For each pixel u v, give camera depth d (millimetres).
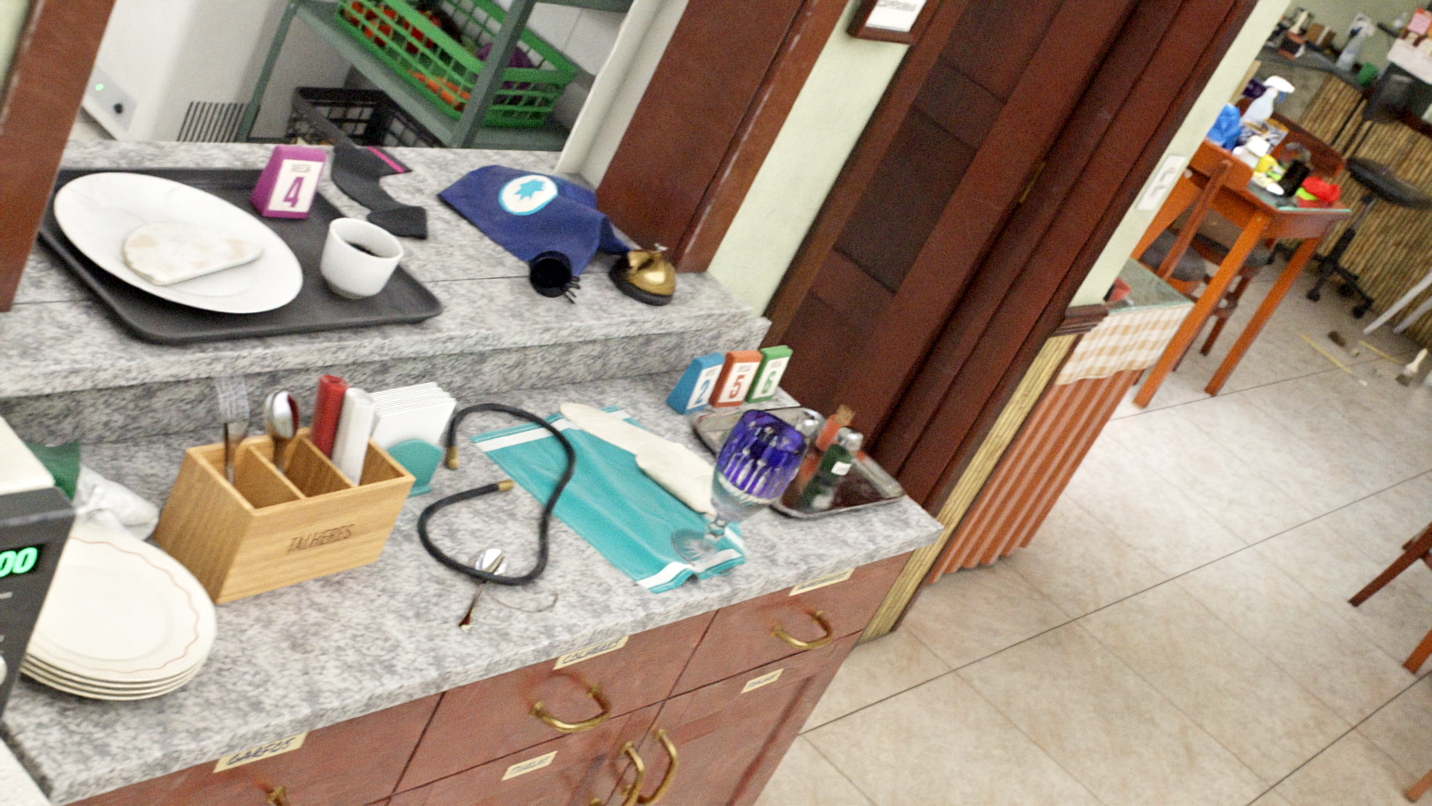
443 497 2021
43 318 1678
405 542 1916
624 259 2327
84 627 1548
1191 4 3293
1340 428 6943
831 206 2637
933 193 3594
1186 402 6356
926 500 3725
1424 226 8589
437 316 2037
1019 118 3460
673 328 2354
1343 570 5697
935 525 2529
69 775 1440
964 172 3552
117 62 4219
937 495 3706
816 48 2343
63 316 1696
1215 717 4458
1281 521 5806
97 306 1737
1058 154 3472
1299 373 7311
